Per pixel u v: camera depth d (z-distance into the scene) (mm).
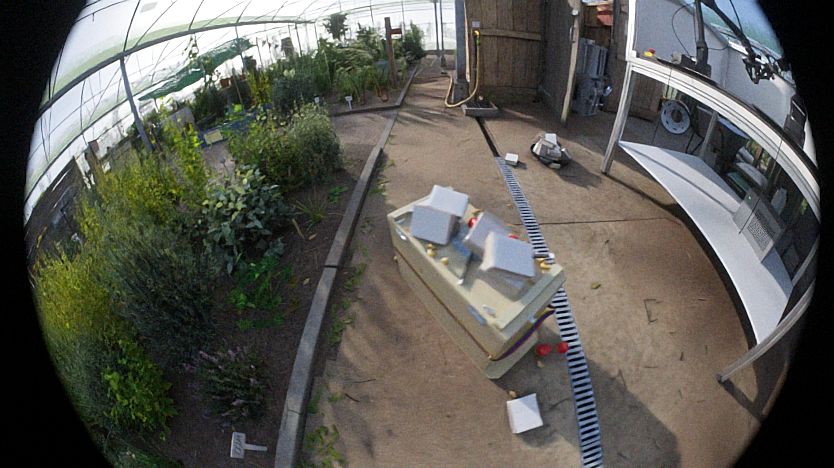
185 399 395
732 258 386
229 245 782
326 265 841
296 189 1315
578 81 2029
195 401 406
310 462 362
